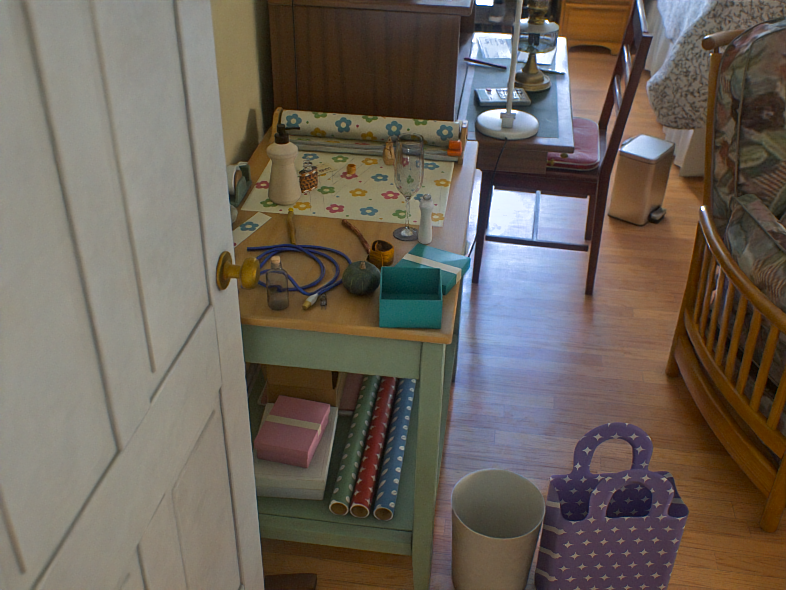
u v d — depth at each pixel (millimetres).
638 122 4337
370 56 2227
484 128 2331
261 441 1976
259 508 1971
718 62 2352
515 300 3021
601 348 2803
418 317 1559
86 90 917
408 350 1615
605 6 5011
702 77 3421
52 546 971
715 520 2219
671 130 4066
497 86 2636
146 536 1216
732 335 2215
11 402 848
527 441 2442
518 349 2791
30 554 918
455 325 2516
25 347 861
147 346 1162
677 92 3467
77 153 912
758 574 2085
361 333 1581
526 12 5155
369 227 1874
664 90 3519
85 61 908
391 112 2300
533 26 2516
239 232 1845
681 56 3473
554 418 2523
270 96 2431
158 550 1267
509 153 2338
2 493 852
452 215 1924
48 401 917
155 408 1195
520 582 1957
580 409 2558
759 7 3378
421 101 2273
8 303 824
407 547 1904
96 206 965
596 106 4502
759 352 2258
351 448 2074
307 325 1588
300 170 2091
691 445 2442
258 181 2044
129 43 1007
